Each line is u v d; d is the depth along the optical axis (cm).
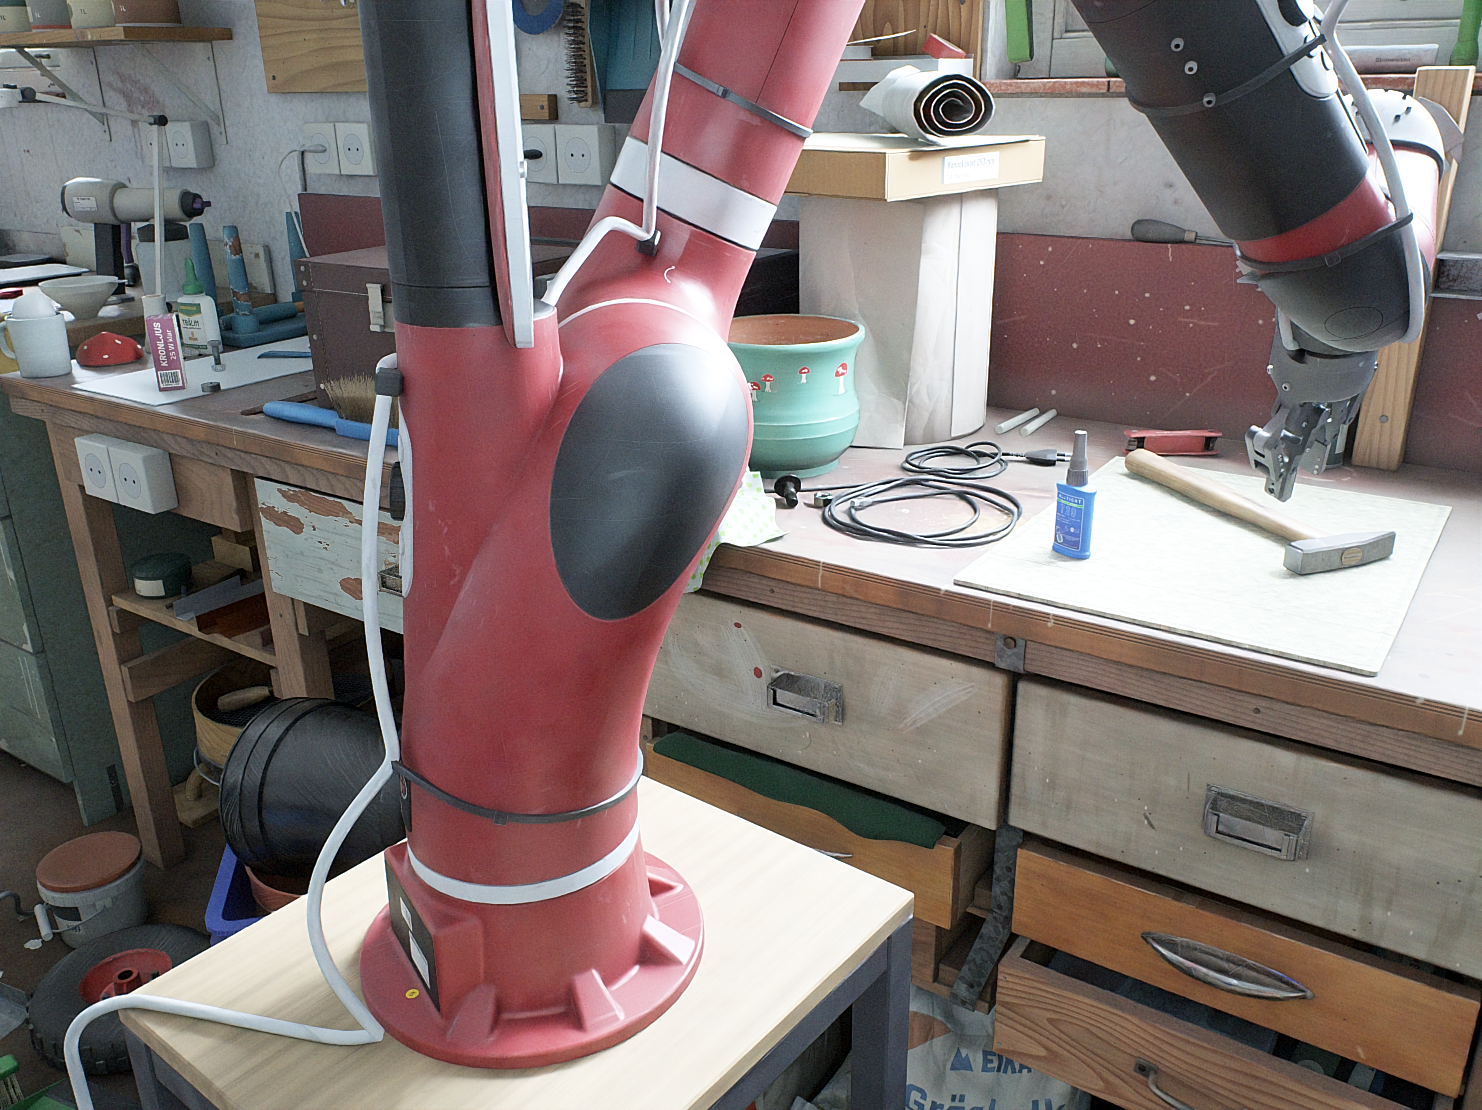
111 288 215.6
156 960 185.1
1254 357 139.2
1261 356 138.7
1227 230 73.2
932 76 124.0
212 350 184.3
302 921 79.7
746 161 76.1
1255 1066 99.4
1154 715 98.3
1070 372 151.9
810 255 141.6
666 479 60.7
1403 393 128.0
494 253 51.2
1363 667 88.0
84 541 195.5
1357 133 69.5
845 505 124.1
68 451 185.4
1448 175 119.9
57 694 220.0
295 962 76.0
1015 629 101.2
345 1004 67.2
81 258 272.5
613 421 61.2
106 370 188.8
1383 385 128.8
